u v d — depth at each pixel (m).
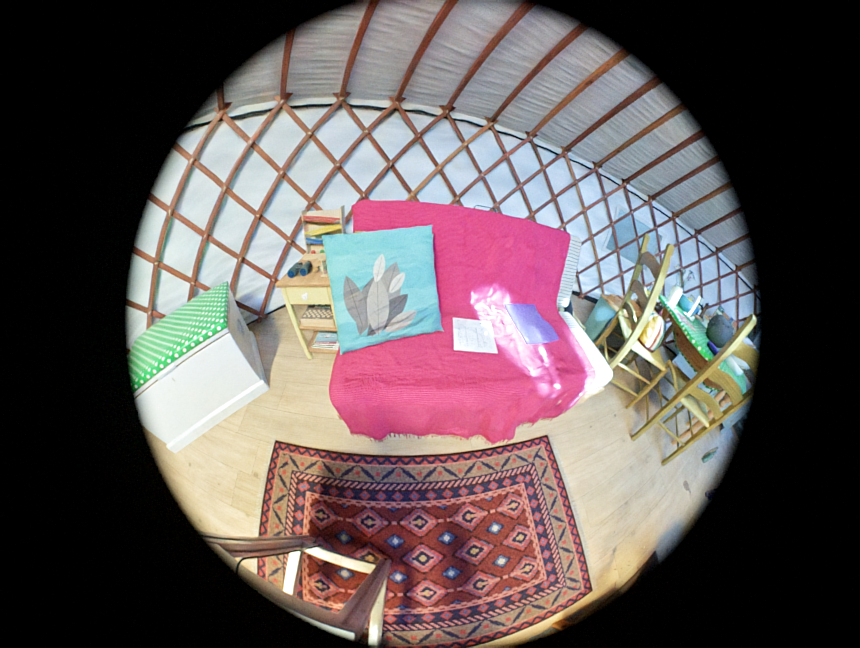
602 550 0.374
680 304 0.856
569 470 0.750
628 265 1.809
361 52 0.434
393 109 0.973
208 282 0.762
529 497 0.658
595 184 1.487
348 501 0.571
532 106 0.923
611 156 1.076
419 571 0.396
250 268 1.020
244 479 0.458
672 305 0.848
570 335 1.006
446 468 0.758
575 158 1.385
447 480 0.718
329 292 0.835
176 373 0.352
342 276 0.643
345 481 0.635
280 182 0.894
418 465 0.754
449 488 0.690
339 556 0.323
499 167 1.524
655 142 0.614
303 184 1.019
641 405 1.053
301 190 1.011
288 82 0.429
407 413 0.661
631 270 1.813
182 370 0.383
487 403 0.689
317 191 1.084
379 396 0.618
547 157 1.432
